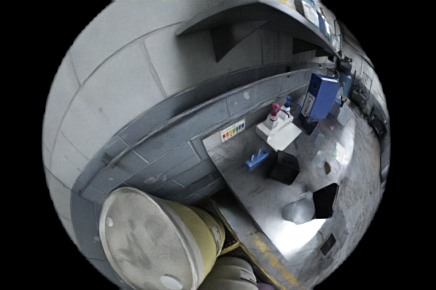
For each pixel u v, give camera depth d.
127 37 0.106
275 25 0.105
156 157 0.417
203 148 0.544
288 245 0.221
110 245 0.165
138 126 0.292
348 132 0.405
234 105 0.456
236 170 0.462
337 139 0.413
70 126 0.106
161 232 0.254
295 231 0.249
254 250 0.744
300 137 0.491
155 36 0.149
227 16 0.073
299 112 0.600
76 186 0.178
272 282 0.295
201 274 0.167
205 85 0.328
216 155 0.523
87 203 0.240
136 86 0.215
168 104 0.307
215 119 0.456
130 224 0.264
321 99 0.380
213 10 0.055
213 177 0.858
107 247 0.144
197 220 0.451
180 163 0.527
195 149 0.523
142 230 0.253
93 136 0.196
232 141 0.555
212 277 0.307
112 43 0.090
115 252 0.146
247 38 0.255
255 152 0.496
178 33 0.154
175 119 0.305
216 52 0.249
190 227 0.327
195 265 0.169
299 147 0.460
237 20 0.100
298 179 0.374
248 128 0.588
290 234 0.249
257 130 0.537
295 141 0.485
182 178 0.632
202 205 1.053
